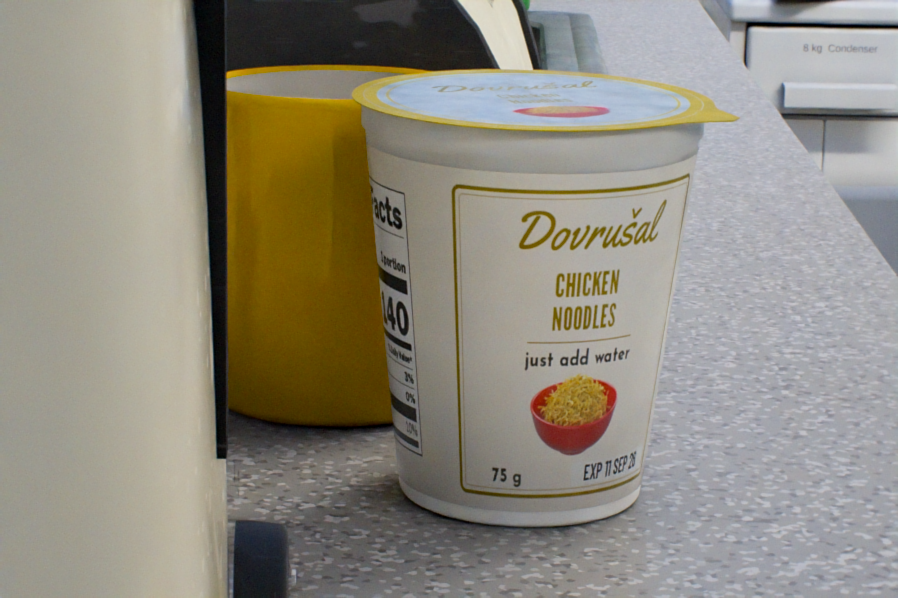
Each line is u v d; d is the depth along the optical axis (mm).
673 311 870
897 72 2627
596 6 1919
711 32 1751
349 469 673
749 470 678
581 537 617
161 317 367
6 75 339
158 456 369
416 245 609
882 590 582
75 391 353
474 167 592
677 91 644
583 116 603
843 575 592
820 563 601
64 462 353
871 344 826
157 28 363
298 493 650
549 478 619
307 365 706
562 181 591
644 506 644
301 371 707
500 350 607
